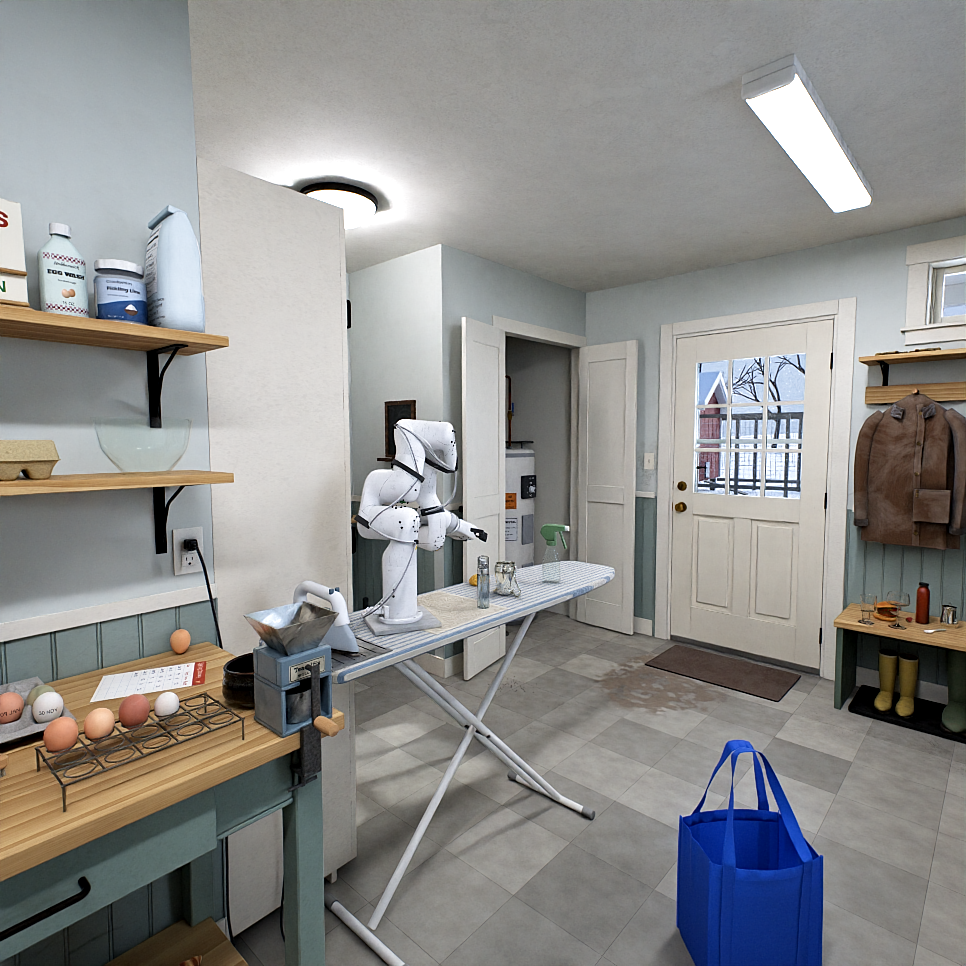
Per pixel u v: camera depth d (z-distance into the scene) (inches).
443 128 79.45
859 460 120.30
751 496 141.12
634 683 129.28
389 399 140.14
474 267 133.51
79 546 50.54
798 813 85.08
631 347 154.90
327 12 58.28
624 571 160.12
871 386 123.81
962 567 115.72
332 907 67.15
